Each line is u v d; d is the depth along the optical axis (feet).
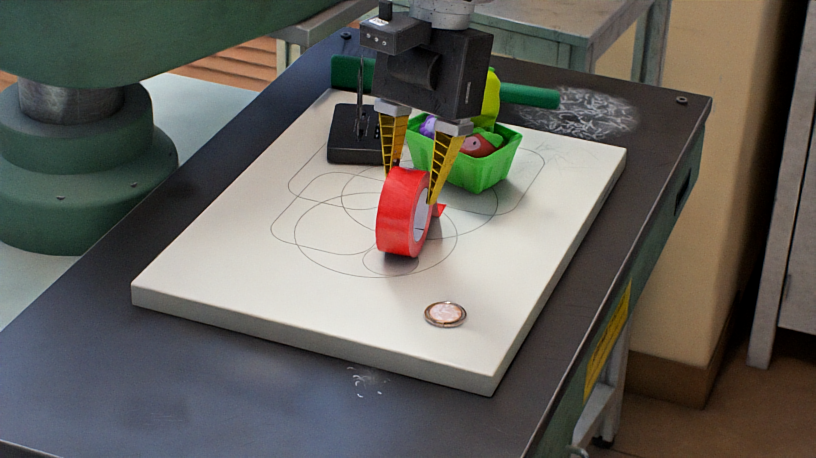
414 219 5.143
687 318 9.197
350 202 5.380
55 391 4.570
